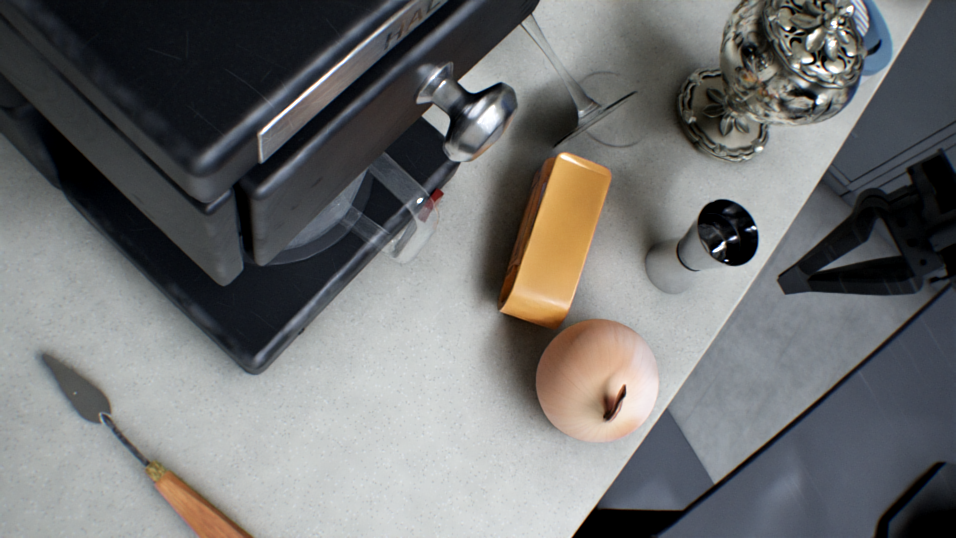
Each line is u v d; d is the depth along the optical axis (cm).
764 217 61.8
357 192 49.8
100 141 24.2
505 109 27.5
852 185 171.7
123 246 45.7
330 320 51.0
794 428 60.4
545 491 51.2
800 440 60.2
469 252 54.8
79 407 45.2
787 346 163.0
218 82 19.5
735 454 152.9
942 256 38.4
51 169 45.0
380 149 30.5
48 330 46.3
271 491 47.0
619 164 59.8
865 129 157.9
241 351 45.6
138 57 19.1
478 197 56.1
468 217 55.5
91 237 48.6
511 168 57.5
